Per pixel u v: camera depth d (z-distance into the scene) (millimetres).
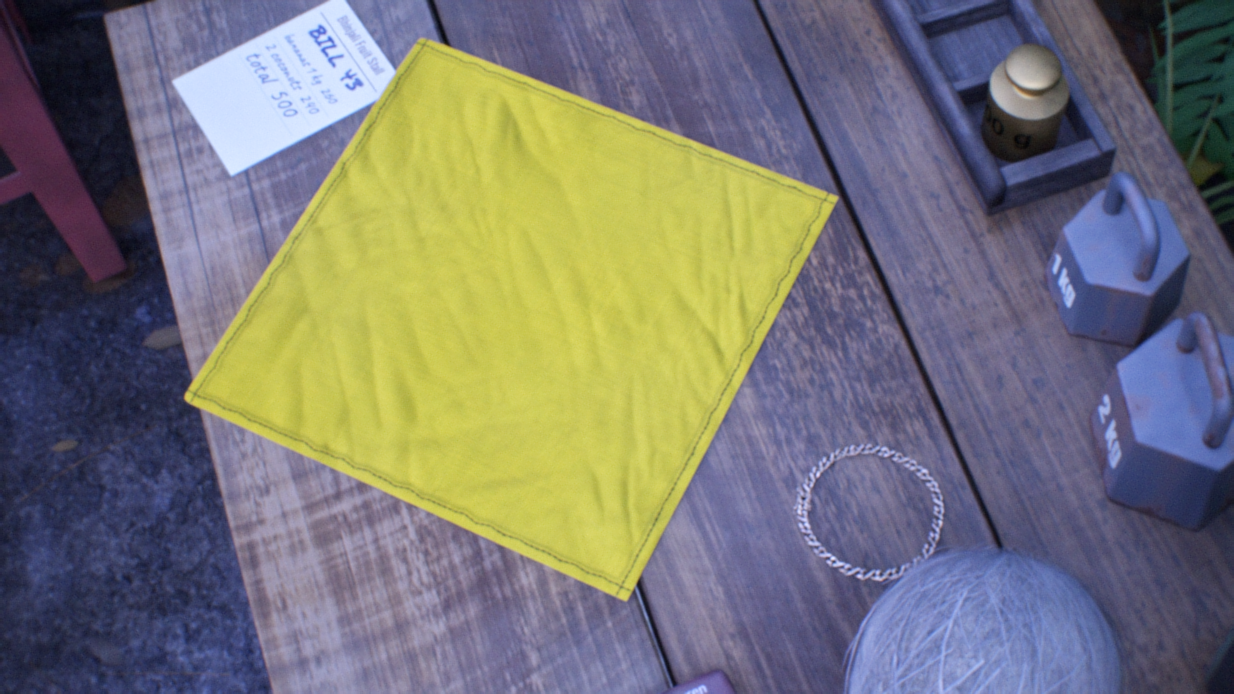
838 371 1001
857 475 974
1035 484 968
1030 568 839
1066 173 1029
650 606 949
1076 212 1039
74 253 1981
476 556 963
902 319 1018
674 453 983
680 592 950
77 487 1861
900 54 1086
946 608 820
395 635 946
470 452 987
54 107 2065
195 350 1021
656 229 1042
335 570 962
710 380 1000
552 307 1023
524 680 933
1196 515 939
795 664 931
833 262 1030
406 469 984
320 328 1023
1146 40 2048
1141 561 947
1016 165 1025
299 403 1004
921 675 811
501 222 1048
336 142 1077
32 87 1735
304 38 1109
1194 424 916
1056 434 980
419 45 1103
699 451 983
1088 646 819
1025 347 1003
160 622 1795
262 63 1102
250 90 1094
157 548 1829
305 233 1050
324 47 1105
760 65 1089
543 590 953
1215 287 1015
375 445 991
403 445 990
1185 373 928
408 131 1077
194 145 1080
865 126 1068
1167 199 1040
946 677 805
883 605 851
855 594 946
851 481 973
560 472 980
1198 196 1040
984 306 1015
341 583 959
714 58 1093
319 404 1003
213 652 1780
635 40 1100
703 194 1051
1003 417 985
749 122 1072
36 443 1884
